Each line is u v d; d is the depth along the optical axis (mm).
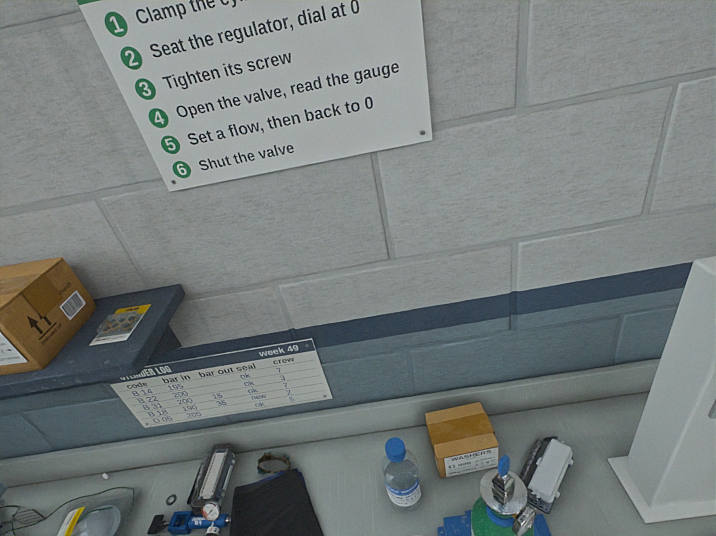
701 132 612
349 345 829
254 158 599
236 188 631
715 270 484
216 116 564
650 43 542
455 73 553
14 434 946
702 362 524
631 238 714
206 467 900
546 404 917
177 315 767
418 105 567
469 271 738
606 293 782
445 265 728
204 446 951
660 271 758
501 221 683
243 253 697
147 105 552
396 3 499
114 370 564
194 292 739
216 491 849
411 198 652
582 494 757
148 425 936
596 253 729
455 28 523
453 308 786
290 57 527
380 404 903
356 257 712
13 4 489
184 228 666
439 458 789
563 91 571
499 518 501
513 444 862
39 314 585
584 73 559
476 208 668
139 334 612
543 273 749
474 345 846
